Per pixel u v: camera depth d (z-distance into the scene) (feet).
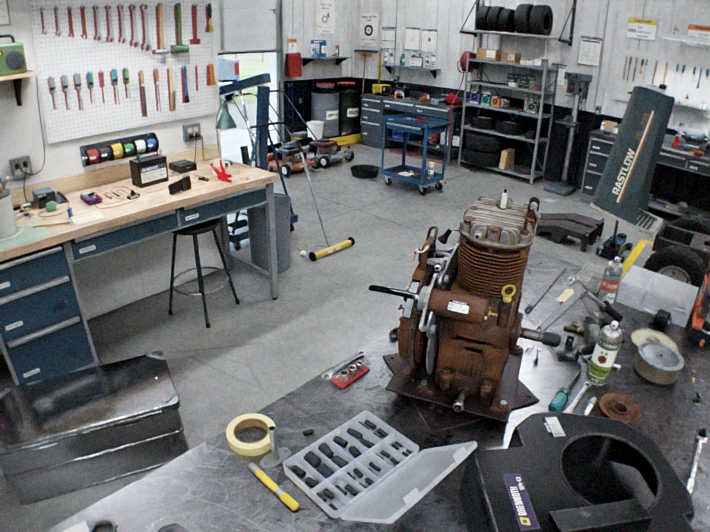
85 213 7.461
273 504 2.820
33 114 7.551
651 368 3.889
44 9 6.912
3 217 6.290
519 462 2.674
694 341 4.509
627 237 15.198
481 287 3.321
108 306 9.977
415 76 24.507
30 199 7.946
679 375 4.005
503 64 19.430
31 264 6.519
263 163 12.842
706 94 15.296
